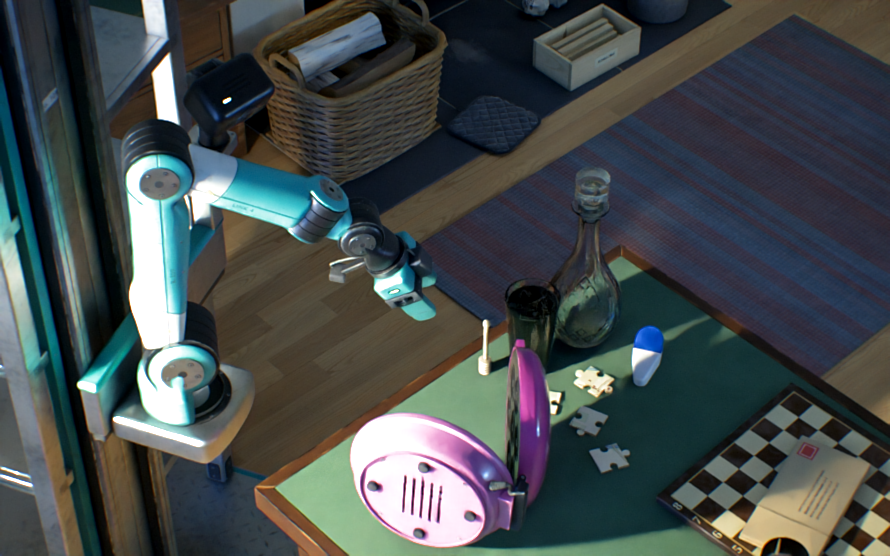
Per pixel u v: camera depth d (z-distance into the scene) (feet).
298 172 14.083
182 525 10.868
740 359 9.284
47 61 7.722
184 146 7.761
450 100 14.755
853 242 13.484
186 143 7.799
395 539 8.398
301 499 8.574
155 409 8.638
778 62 15.171
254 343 12.679
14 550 9.679
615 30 15.294
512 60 15.171
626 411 9.009
